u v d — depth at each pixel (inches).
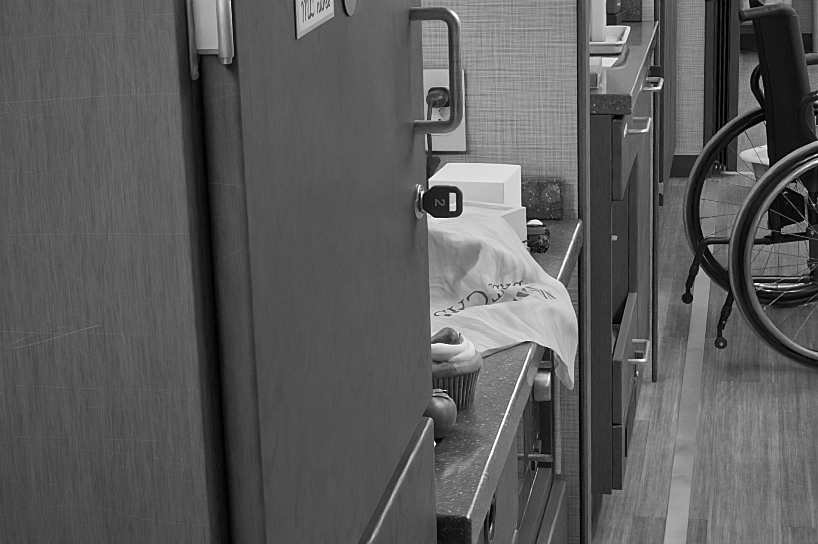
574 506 101.80
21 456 36.49
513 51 95.22
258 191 36.18
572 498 101.69
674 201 247.10
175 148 34.02
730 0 254.18
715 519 144.79
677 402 171.01
